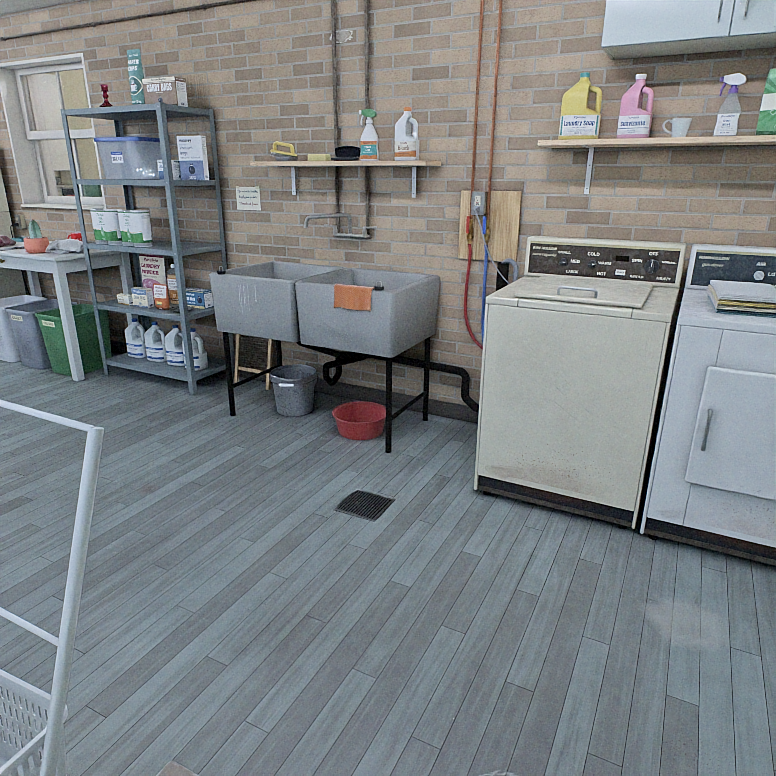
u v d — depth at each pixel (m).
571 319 2.228
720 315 2.053
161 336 4.116
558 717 1.575
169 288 4.014
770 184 2.467
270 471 2.875
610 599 2.016
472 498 2.644
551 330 2.275
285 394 3.472
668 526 2.295
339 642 1.824
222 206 3.833
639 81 2.438
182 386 4.022
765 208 2.499
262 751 1.478
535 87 2.768
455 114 2.975
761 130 2.289
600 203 2.789
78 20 3.922
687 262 2.695
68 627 0.569
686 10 2.184
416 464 2.952
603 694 1.646
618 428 2.270
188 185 3.546
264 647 1.803
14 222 4.884
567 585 2.084
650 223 2.717
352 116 3.232
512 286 2.573
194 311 3.836
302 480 2.792
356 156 3.183
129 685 1.667
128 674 1.703
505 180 2.959
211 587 2.064
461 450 3.106
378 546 2.298
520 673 1.714
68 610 0.568
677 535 2.289
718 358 2.018
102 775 1.417
